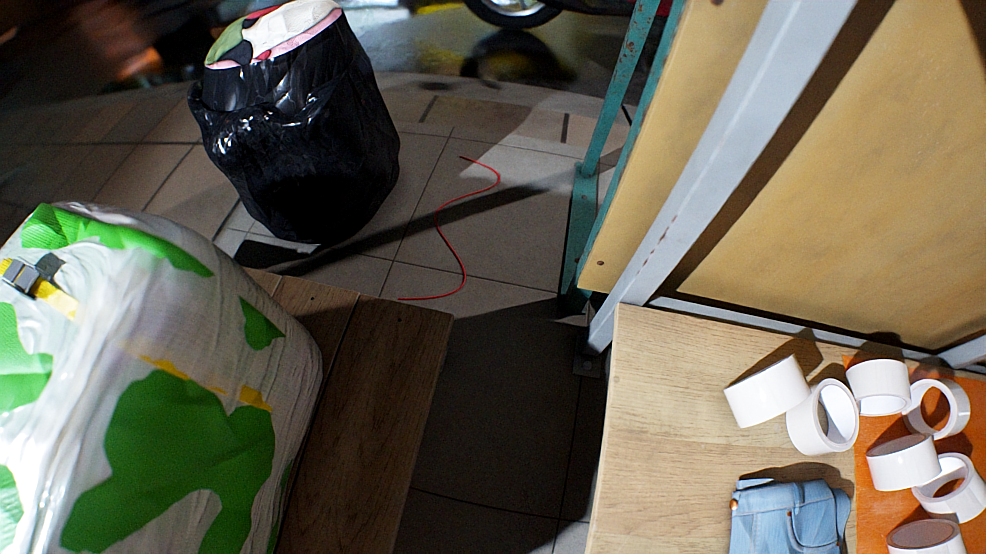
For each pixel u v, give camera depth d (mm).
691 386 385
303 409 376
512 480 523
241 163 456
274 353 312
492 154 877
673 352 406
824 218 310
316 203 587
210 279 224
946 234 252
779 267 401
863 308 419
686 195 273
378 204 737
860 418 354
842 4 112
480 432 560
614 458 346
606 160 885
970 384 365
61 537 98
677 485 330
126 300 162
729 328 423
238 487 254
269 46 390
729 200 336
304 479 387
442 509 496
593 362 620
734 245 392
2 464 96
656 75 265
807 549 255
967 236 239
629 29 435
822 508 268
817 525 263
